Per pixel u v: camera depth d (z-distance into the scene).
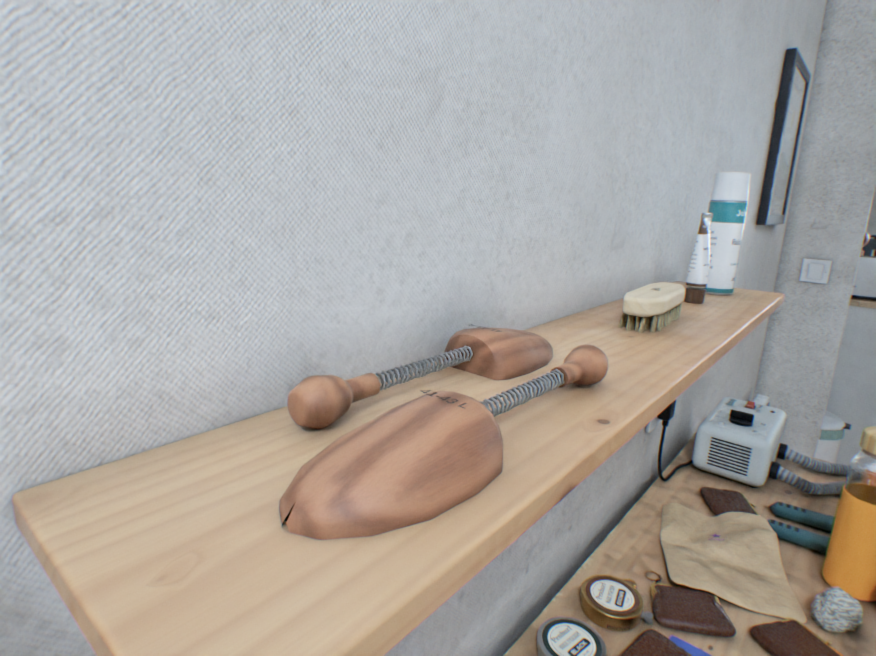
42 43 0.210
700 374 0.467
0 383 0.220
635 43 0.645
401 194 0.382
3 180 0.209
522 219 0.515
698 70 0.850
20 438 0.229
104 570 0.184
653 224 0.813
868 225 3.920
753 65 1.131
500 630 0.649
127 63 0.234
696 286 0.729
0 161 0.207
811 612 0.684
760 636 0.638
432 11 0.372
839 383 2.463
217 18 0.261
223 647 0.155
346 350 0.368
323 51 0.311
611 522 0.925
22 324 0.222
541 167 0.525
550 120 0.523
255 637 0.159
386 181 0.368
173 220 0.262
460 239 0.445
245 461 0.262
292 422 0.309
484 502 0.234
